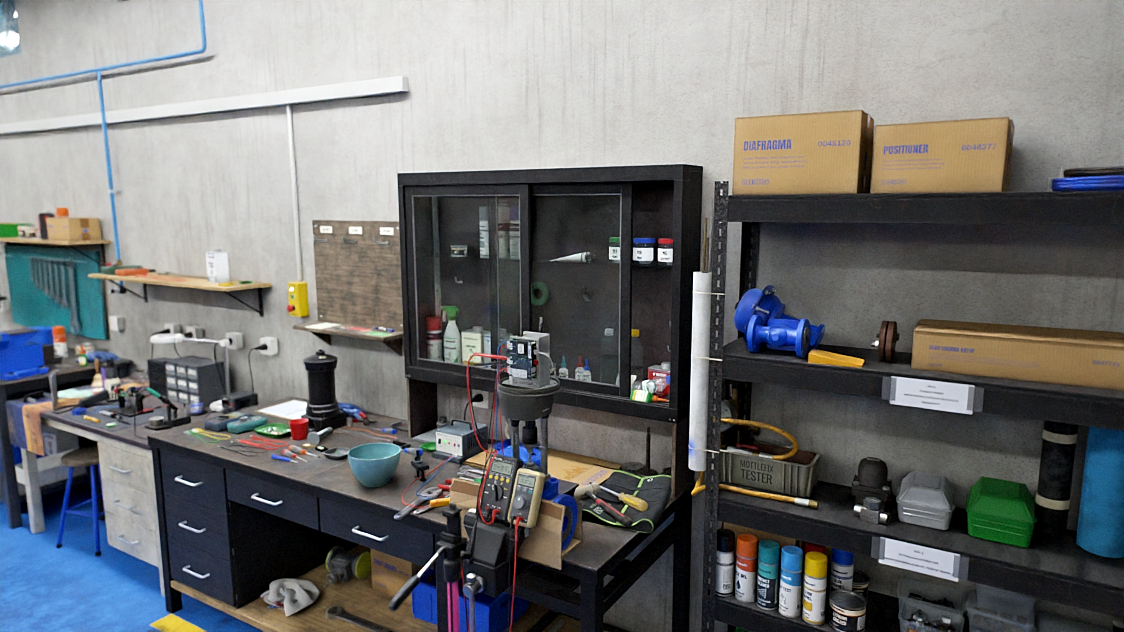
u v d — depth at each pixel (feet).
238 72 11.913
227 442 9.932
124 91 13.734
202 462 9.680
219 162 12.512
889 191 6.225
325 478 8.615
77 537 13.083
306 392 12.127
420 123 10.013
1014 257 6.548
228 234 12.661
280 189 11.766
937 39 6.633
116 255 14.361
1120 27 5.956
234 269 12.709
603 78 8.449
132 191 14.071
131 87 13.594
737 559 7.362
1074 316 6.376
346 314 11.258
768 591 7.189
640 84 8.216
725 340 8.095
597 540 7.011
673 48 7.954
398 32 9.997
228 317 12.996
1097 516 6.067
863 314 7.288
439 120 9.828
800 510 6.958
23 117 15.920
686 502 8.400
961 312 6.828
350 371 11.477
